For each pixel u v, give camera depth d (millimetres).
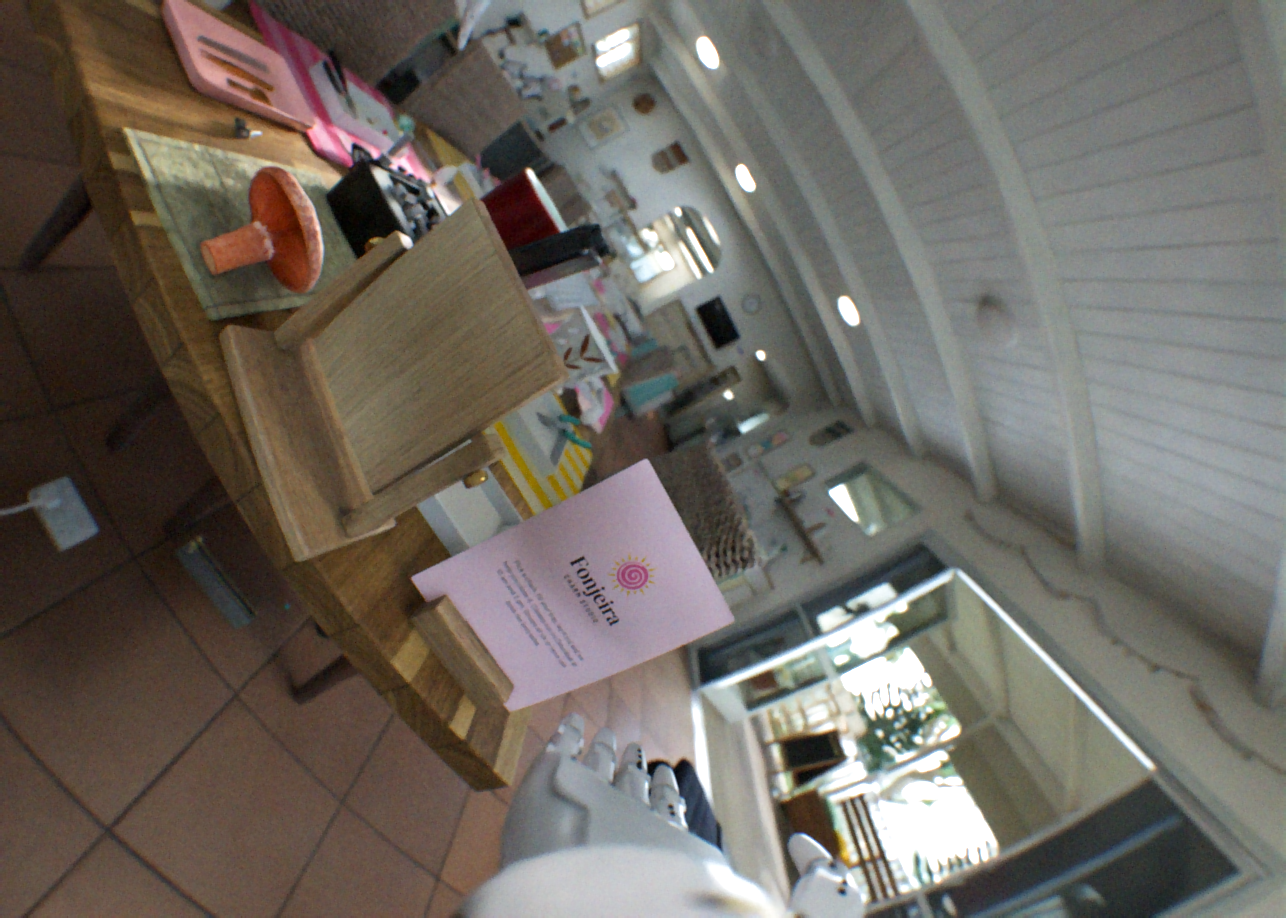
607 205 6833
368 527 299
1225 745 1017
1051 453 2383
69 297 661
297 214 284
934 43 1534
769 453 6640
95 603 539
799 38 2550
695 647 3834
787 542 4500
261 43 458
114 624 554
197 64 322
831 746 4327
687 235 10851
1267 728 946
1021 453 2736
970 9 1354
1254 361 929
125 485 678
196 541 730
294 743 757
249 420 269
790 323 7101
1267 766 866
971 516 3283
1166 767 1119
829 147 3279
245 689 728
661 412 12508
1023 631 2182
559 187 2394
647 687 2638
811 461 5733
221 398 262
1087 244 1491
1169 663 1425
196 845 480
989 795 3140
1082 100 1152
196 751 574
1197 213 945
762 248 6271
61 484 541
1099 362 1712
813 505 4831
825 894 107
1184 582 1496
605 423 1385
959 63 1545
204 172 302
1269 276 793
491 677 344
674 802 188
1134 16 807
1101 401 1791
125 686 523
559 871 67
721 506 775
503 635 357
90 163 218
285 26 565
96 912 317
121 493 664
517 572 347
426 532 414
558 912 54
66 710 423
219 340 277
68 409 608
